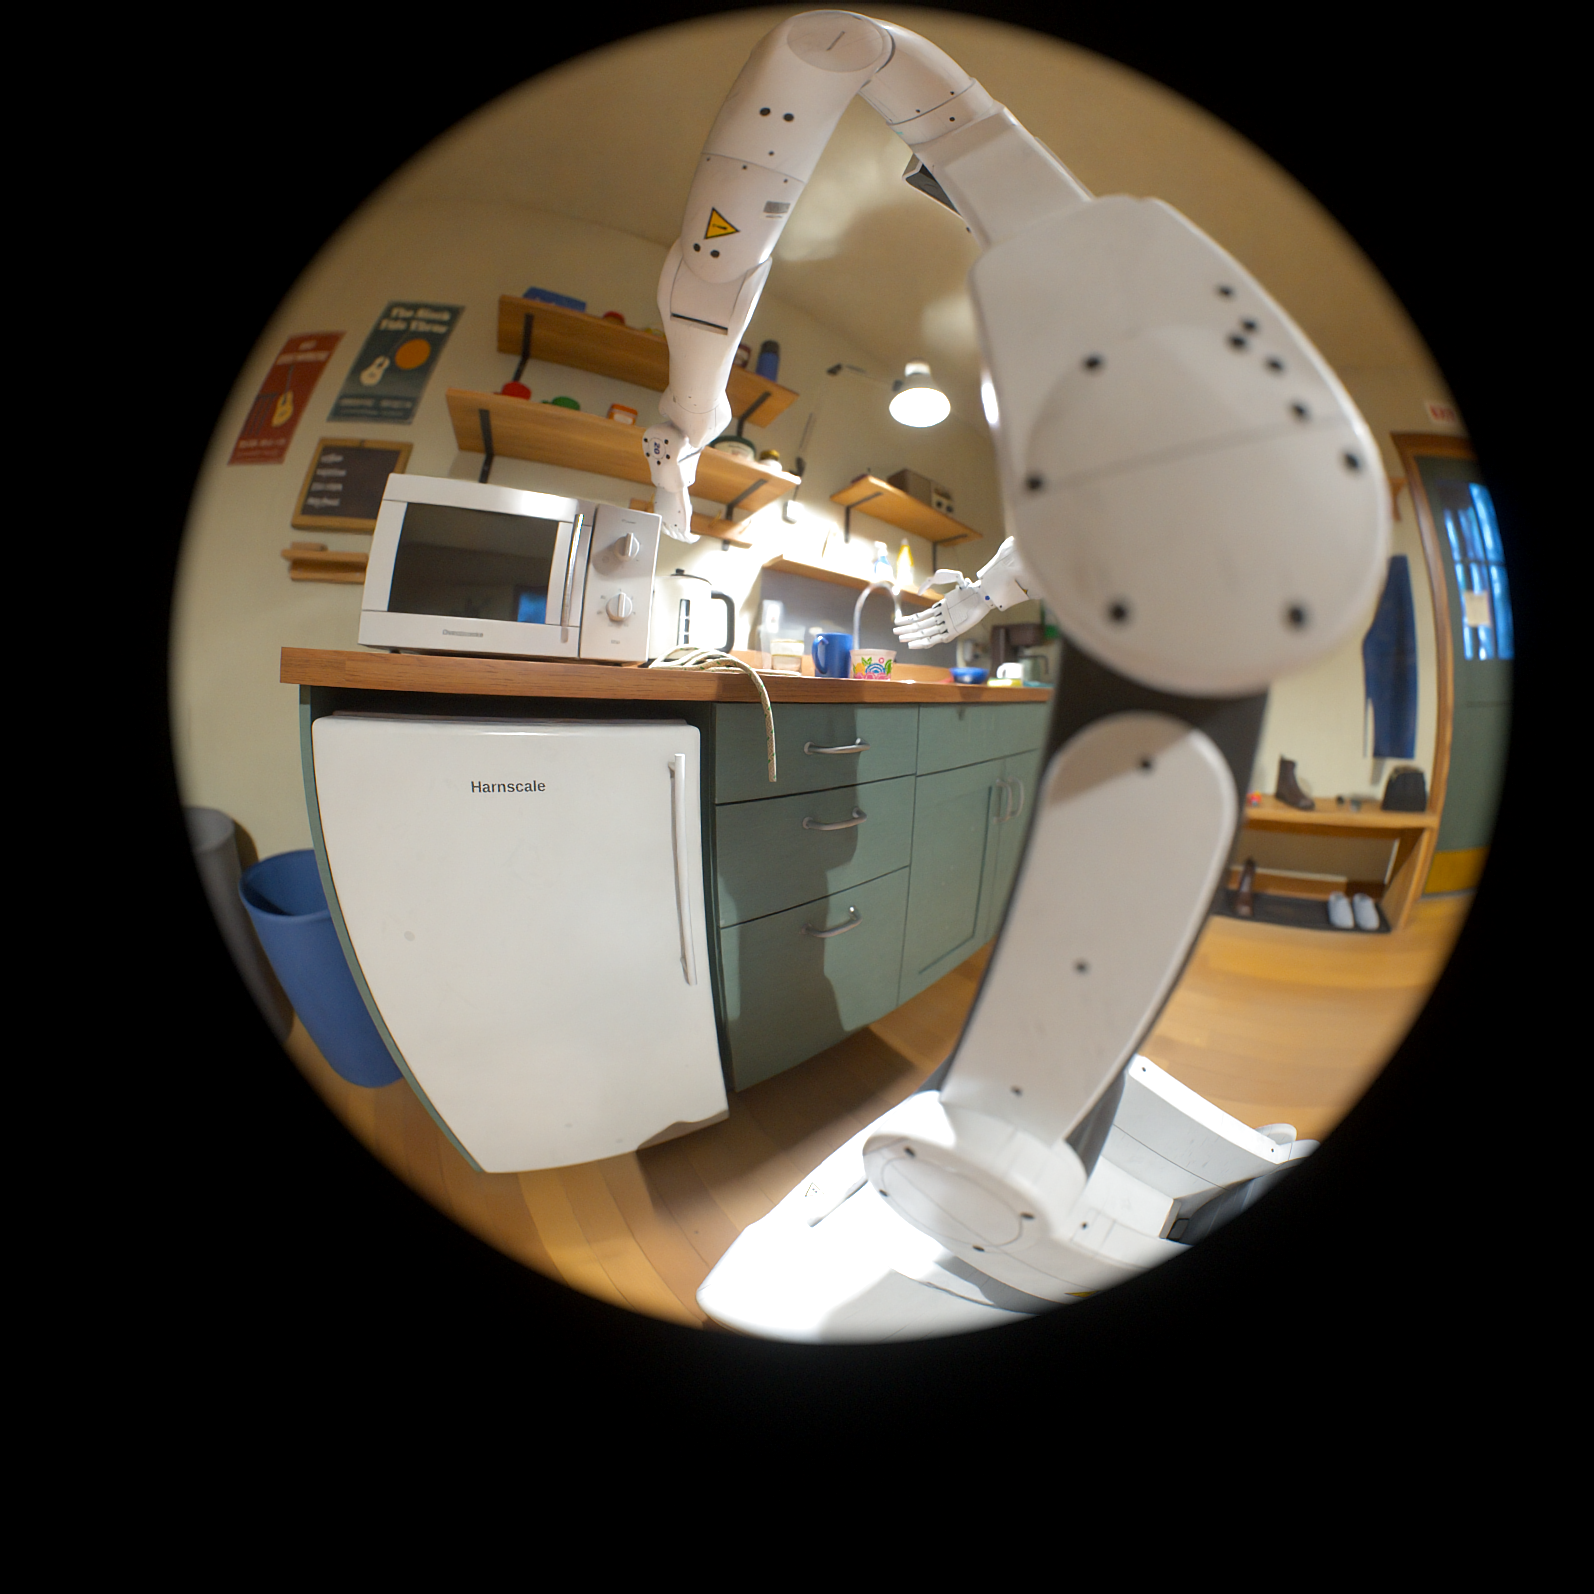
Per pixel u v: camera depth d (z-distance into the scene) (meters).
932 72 0.095
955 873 0.952
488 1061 0.283
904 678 1.674
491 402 0.560
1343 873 0.841
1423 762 0.594
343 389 0.418
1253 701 0.116
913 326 1.432
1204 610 0.101
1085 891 0.148
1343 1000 0.377
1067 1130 0.121
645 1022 0.441
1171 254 0.087
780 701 0.592
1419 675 0.645
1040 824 0.166
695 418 0.505
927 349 1.570
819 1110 0.570
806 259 1.092
